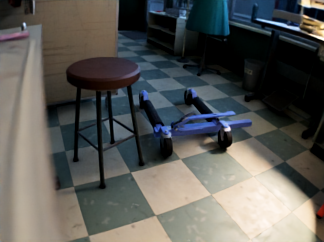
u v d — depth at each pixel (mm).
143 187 1143
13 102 228
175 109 1892
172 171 1260
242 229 941
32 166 149
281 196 1116
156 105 1930
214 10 2281
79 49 1481
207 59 3338
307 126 1805
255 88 2328
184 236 908
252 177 1244
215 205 1064
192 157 1376
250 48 2581
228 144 1417
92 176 1177
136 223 951
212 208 1047
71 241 834
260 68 2202
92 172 1203
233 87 2430
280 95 1950
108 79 885
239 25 2540
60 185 1063
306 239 871
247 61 2403
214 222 976
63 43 1411
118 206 1025
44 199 126
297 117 1938
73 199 1029
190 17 2482
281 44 2181
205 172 1267
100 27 1473
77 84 896
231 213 1022
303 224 948
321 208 950
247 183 1201
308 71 1963
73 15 1353
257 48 2486
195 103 1777
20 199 121
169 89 2242
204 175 1246
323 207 940
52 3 1254
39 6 1225
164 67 2834
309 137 1650
